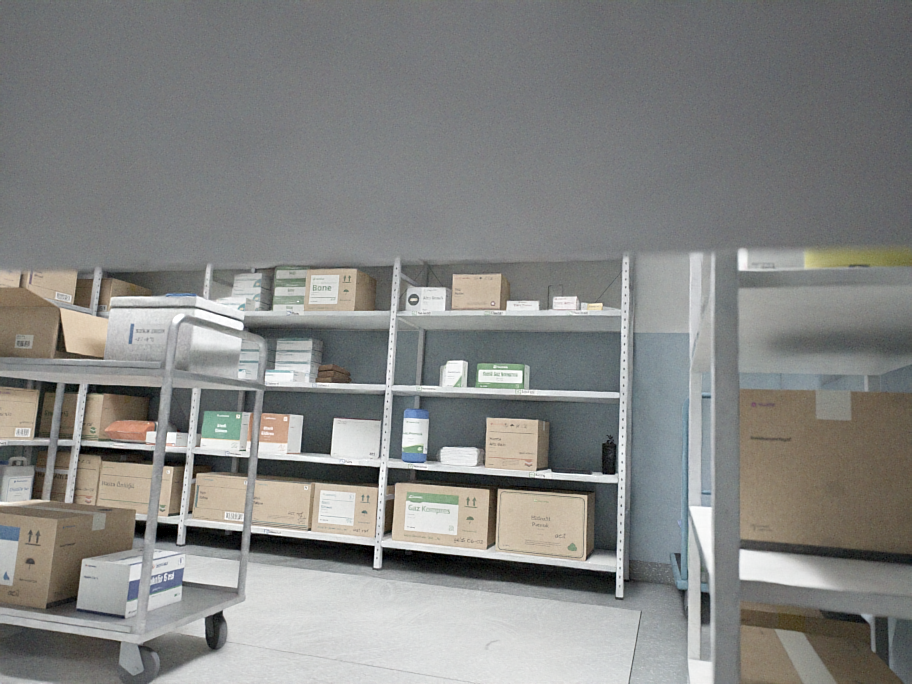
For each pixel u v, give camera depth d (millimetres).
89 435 3997
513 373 3295
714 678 786
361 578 3117
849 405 1041
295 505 3538
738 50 106
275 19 105
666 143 140
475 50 110
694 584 1760
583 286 3692
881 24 98
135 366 1778
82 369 1817
